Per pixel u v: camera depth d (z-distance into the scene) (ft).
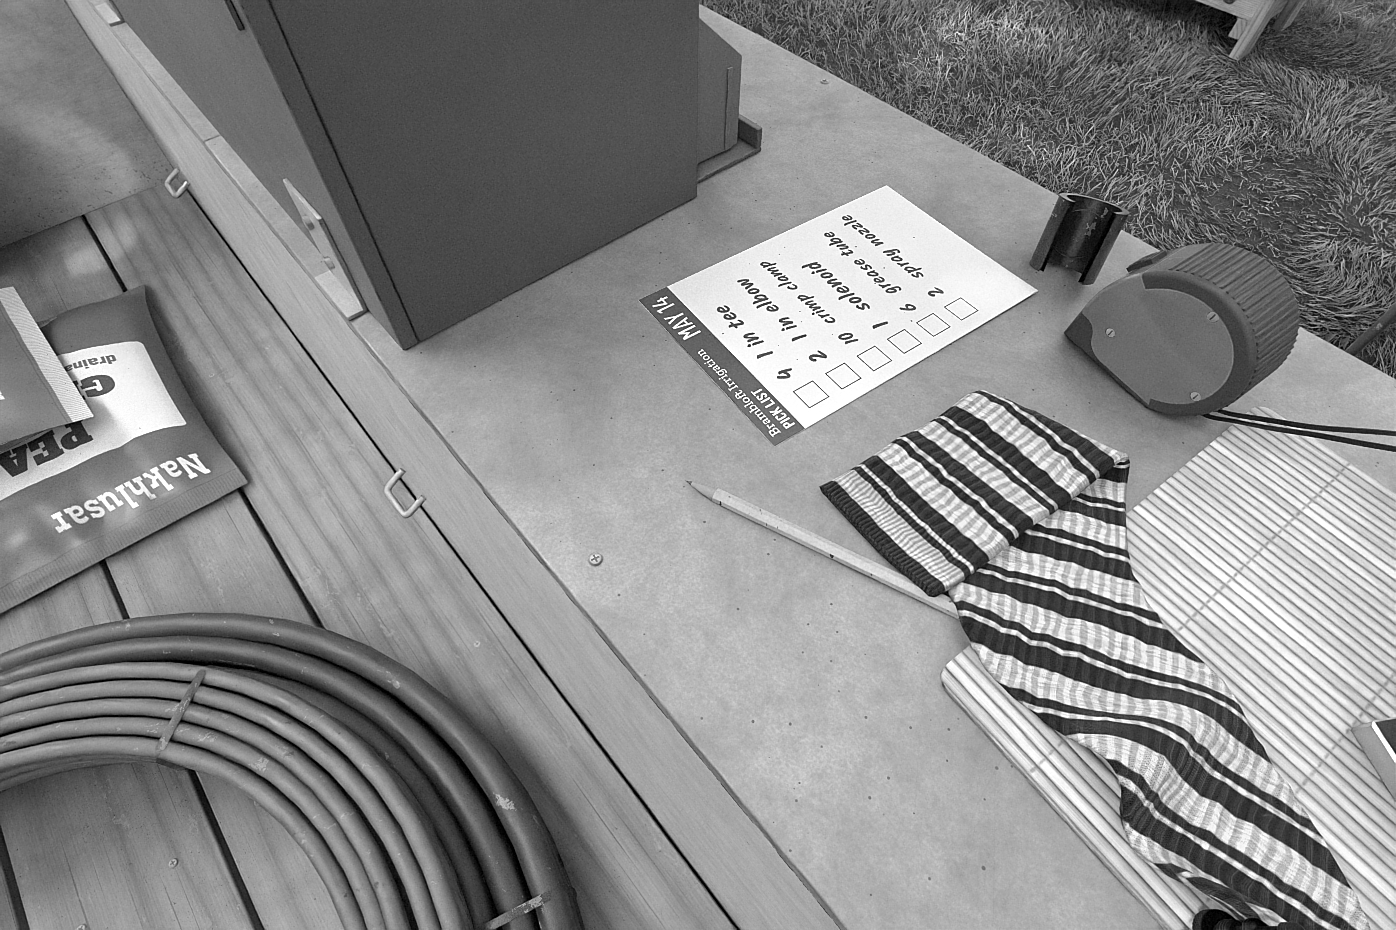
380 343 1.427
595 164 1.426
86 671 2.303
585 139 1.371
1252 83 8.155
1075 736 0.954
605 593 1.122
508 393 1.353
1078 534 1.149
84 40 3.883
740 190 1.708
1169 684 1.006
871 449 1.278
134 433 3.115
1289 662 1.049
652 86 1.394
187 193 4.510
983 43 8.660
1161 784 0.908
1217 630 1.078
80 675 2.297
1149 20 8.699
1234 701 0.992
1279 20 8.807
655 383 1.366
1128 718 0.960
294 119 1.017
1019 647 1.044
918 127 1.862
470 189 1.275
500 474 1.249
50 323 3.466
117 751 2.168
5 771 2.157
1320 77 8.240
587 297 1.500
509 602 2.288
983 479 1.200
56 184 4.206
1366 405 1.335
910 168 1.759
